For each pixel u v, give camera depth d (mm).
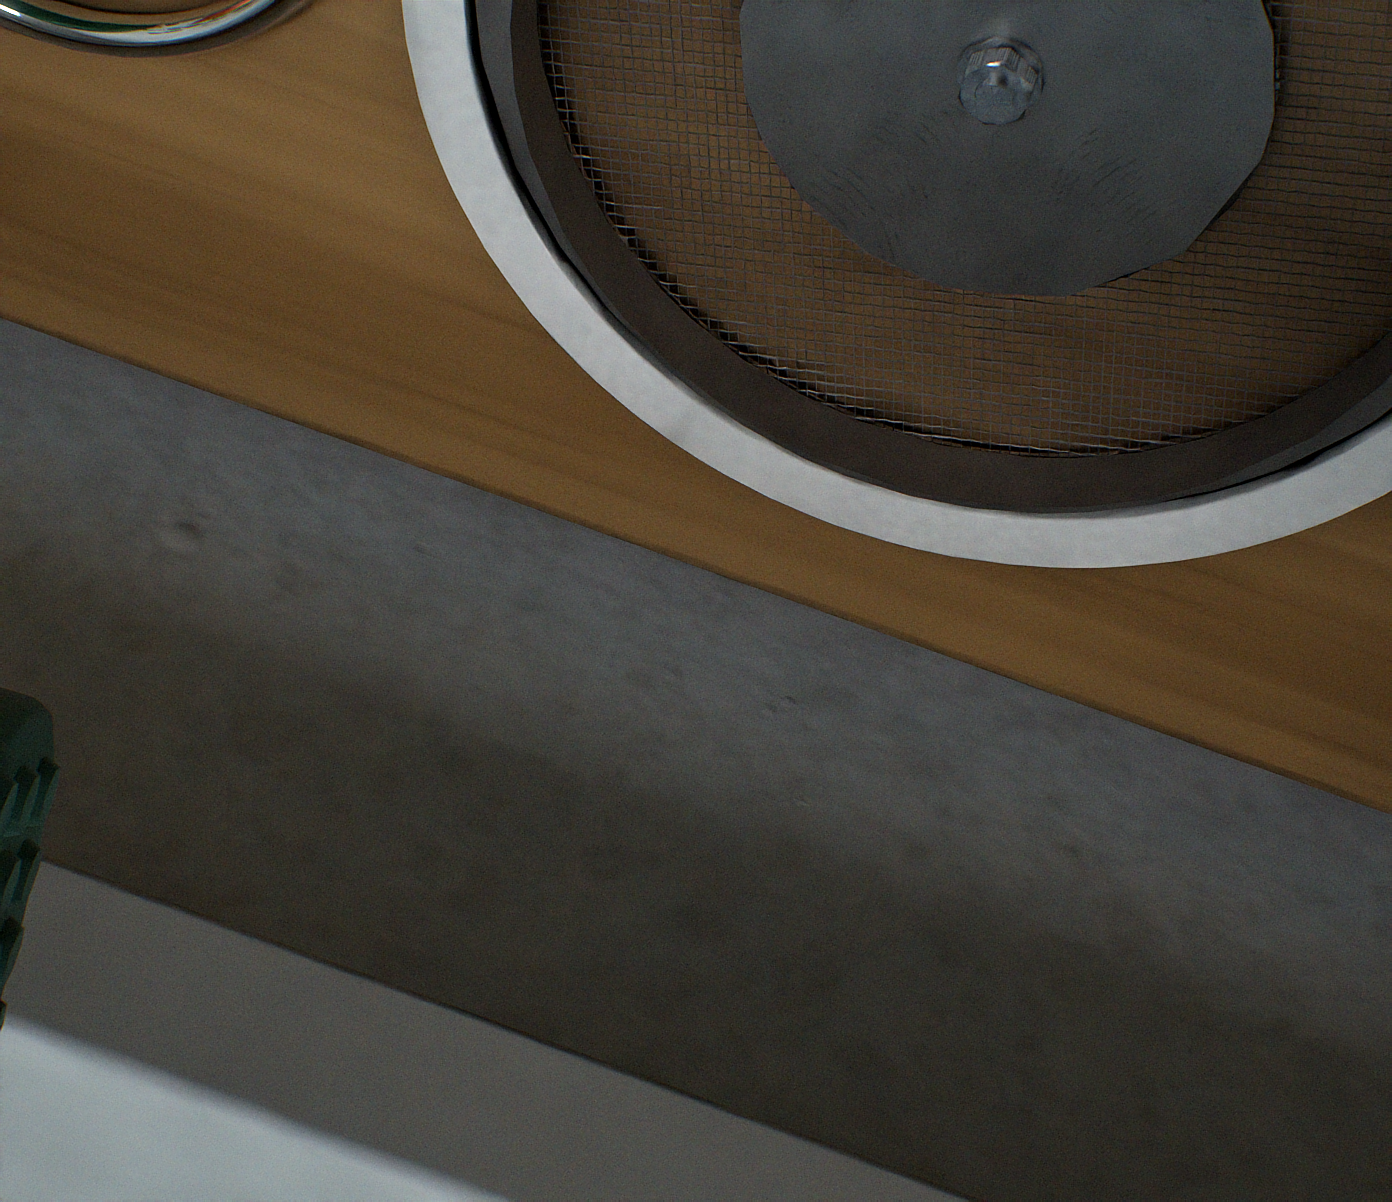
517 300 336
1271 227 300
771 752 357
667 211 323
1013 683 376
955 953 340
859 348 328
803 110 304
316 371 351
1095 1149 324
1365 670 338
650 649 366
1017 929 345
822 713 364
